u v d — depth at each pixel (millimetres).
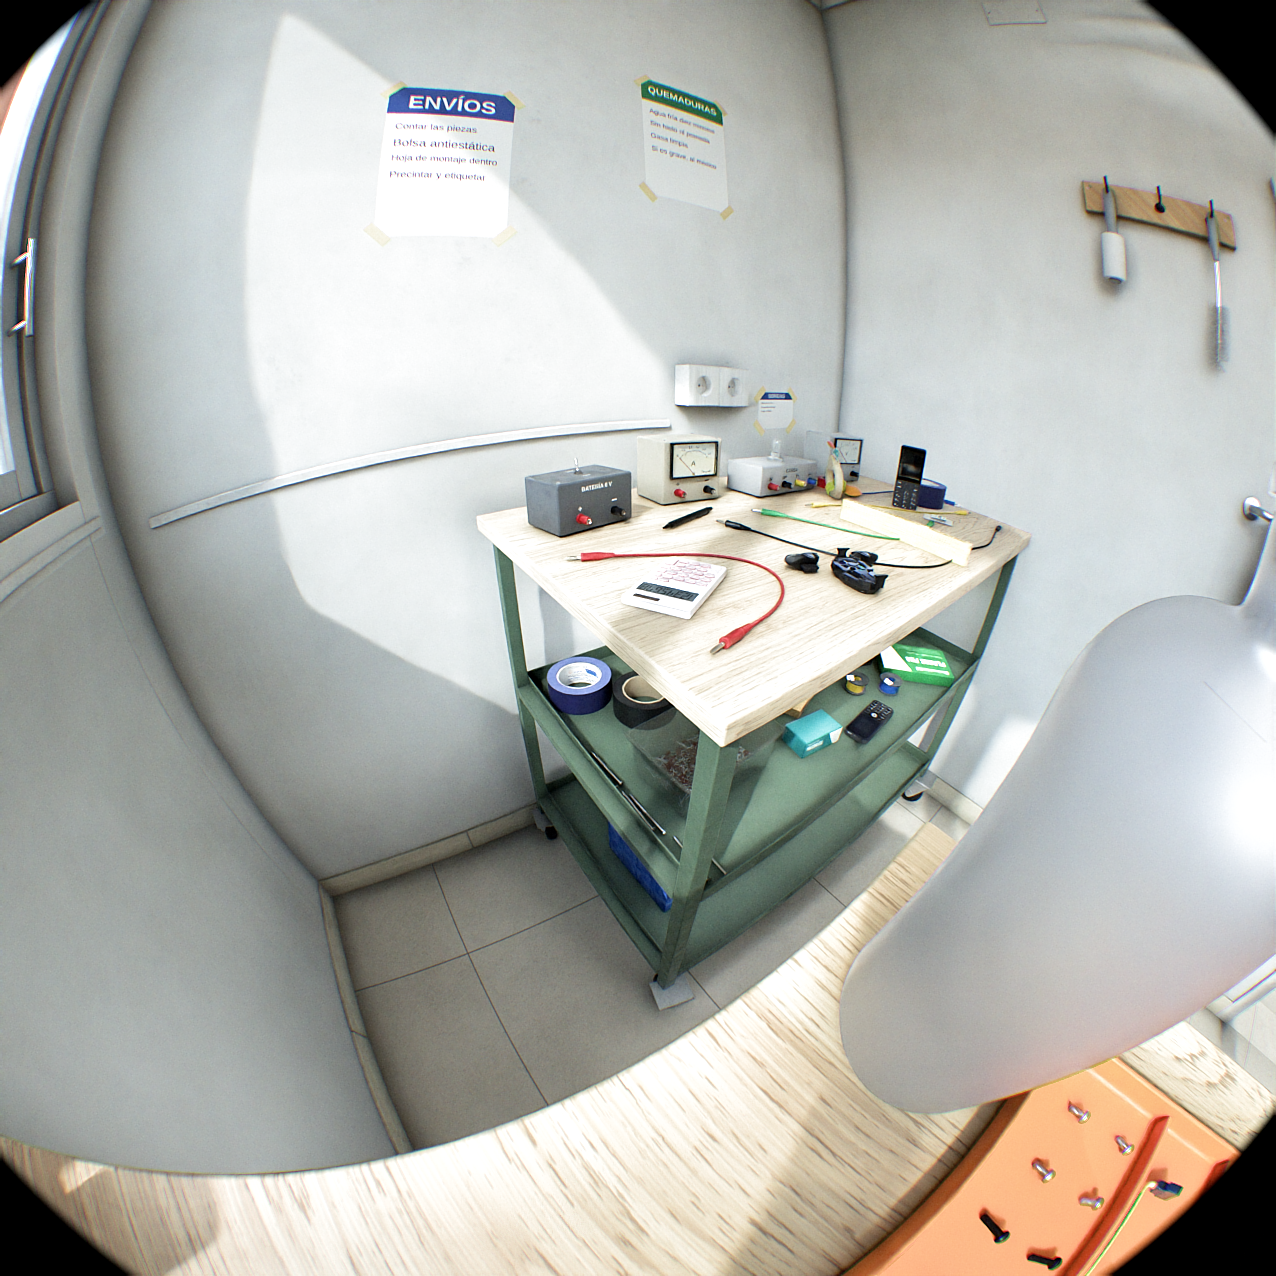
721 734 305
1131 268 324
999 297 626
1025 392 676
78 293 209
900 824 1091
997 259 581
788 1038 107
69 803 209
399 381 588
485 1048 637
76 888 171
